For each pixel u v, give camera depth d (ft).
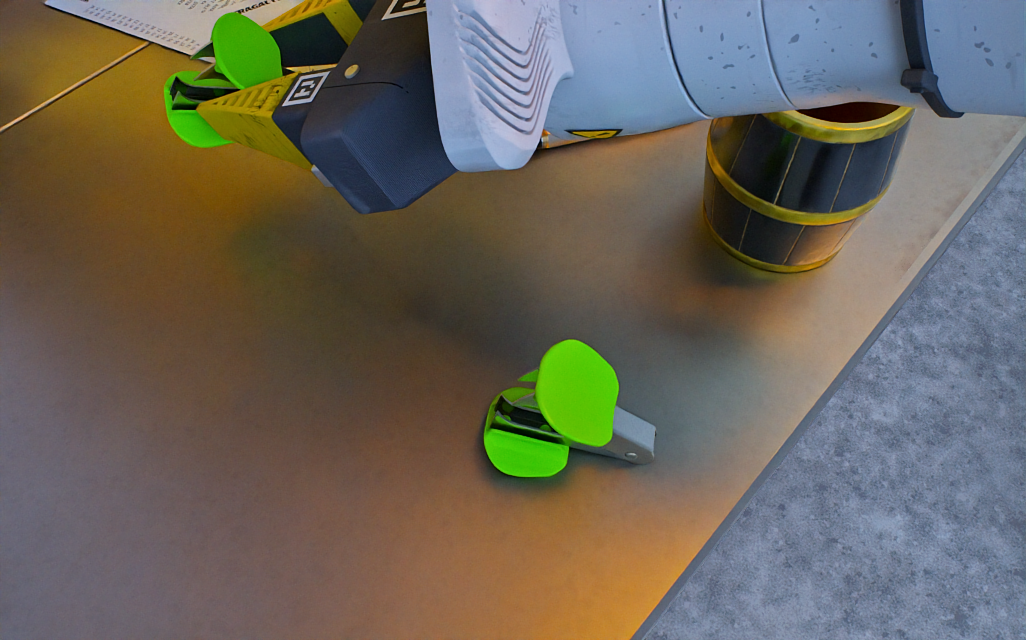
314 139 0.930
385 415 1.158
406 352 1.212
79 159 1.416
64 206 1.361
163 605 1.023
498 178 1.390
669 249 1.310
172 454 1.129
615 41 0.794
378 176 0.953
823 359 1.203
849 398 4.584
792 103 0.792
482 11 0.723
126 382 1.187
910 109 1.059
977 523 4.207
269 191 1.376
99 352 1.214
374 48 0.961
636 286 1.272
